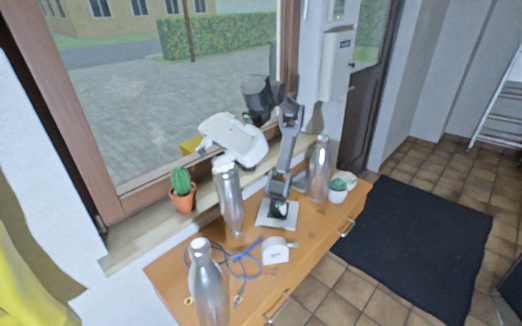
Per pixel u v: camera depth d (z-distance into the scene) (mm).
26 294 481
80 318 723
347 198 1094
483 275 1662
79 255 658
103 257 702
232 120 603
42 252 592
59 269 633
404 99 2473
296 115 900
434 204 2232
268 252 795
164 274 799
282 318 1453
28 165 517
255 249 876
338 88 1245
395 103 2293
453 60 2622
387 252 1815
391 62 2173
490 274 1667
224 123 630
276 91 645
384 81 2208
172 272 805
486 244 1869
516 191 2374
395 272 1681
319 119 1353
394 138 2715
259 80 581
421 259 1761
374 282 1630
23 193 527
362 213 2154
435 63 2734
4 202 510
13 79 460
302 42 1163
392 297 1547
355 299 1539
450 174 2619
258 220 976
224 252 856
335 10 1068
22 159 507
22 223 544
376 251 1824
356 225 2040
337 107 1434
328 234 938
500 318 1415
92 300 731
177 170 782
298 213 1022
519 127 2780
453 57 2613
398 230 1987
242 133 585
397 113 2460
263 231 945
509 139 2875
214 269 550
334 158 1686
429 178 2567
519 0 2437
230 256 853
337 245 1877
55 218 587
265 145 563
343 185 1050
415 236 1934
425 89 2892
